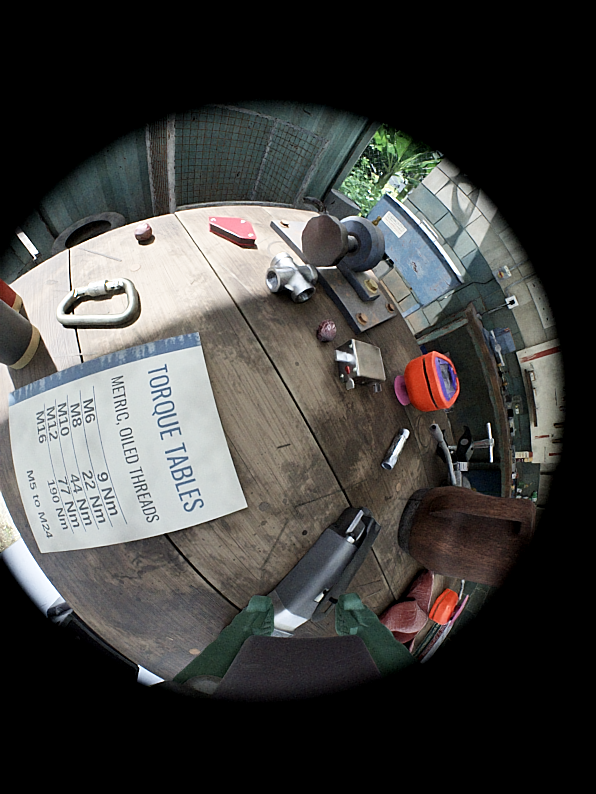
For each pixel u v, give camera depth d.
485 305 0.798
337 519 0.169
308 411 0.180
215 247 0.186
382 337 0.248
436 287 0.796
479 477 1.209
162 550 0.115
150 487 0.118
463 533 0.108
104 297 0.135
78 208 0.471
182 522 0.119
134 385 0.127
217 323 0.168
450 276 0.676
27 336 0.087
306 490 0.165
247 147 0.616
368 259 0.186
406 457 0.219
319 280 0.223
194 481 0.129
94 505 0.099
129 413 0.123
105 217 0.550
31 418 0.088
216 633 0.104
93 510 0.097
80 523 0.090
